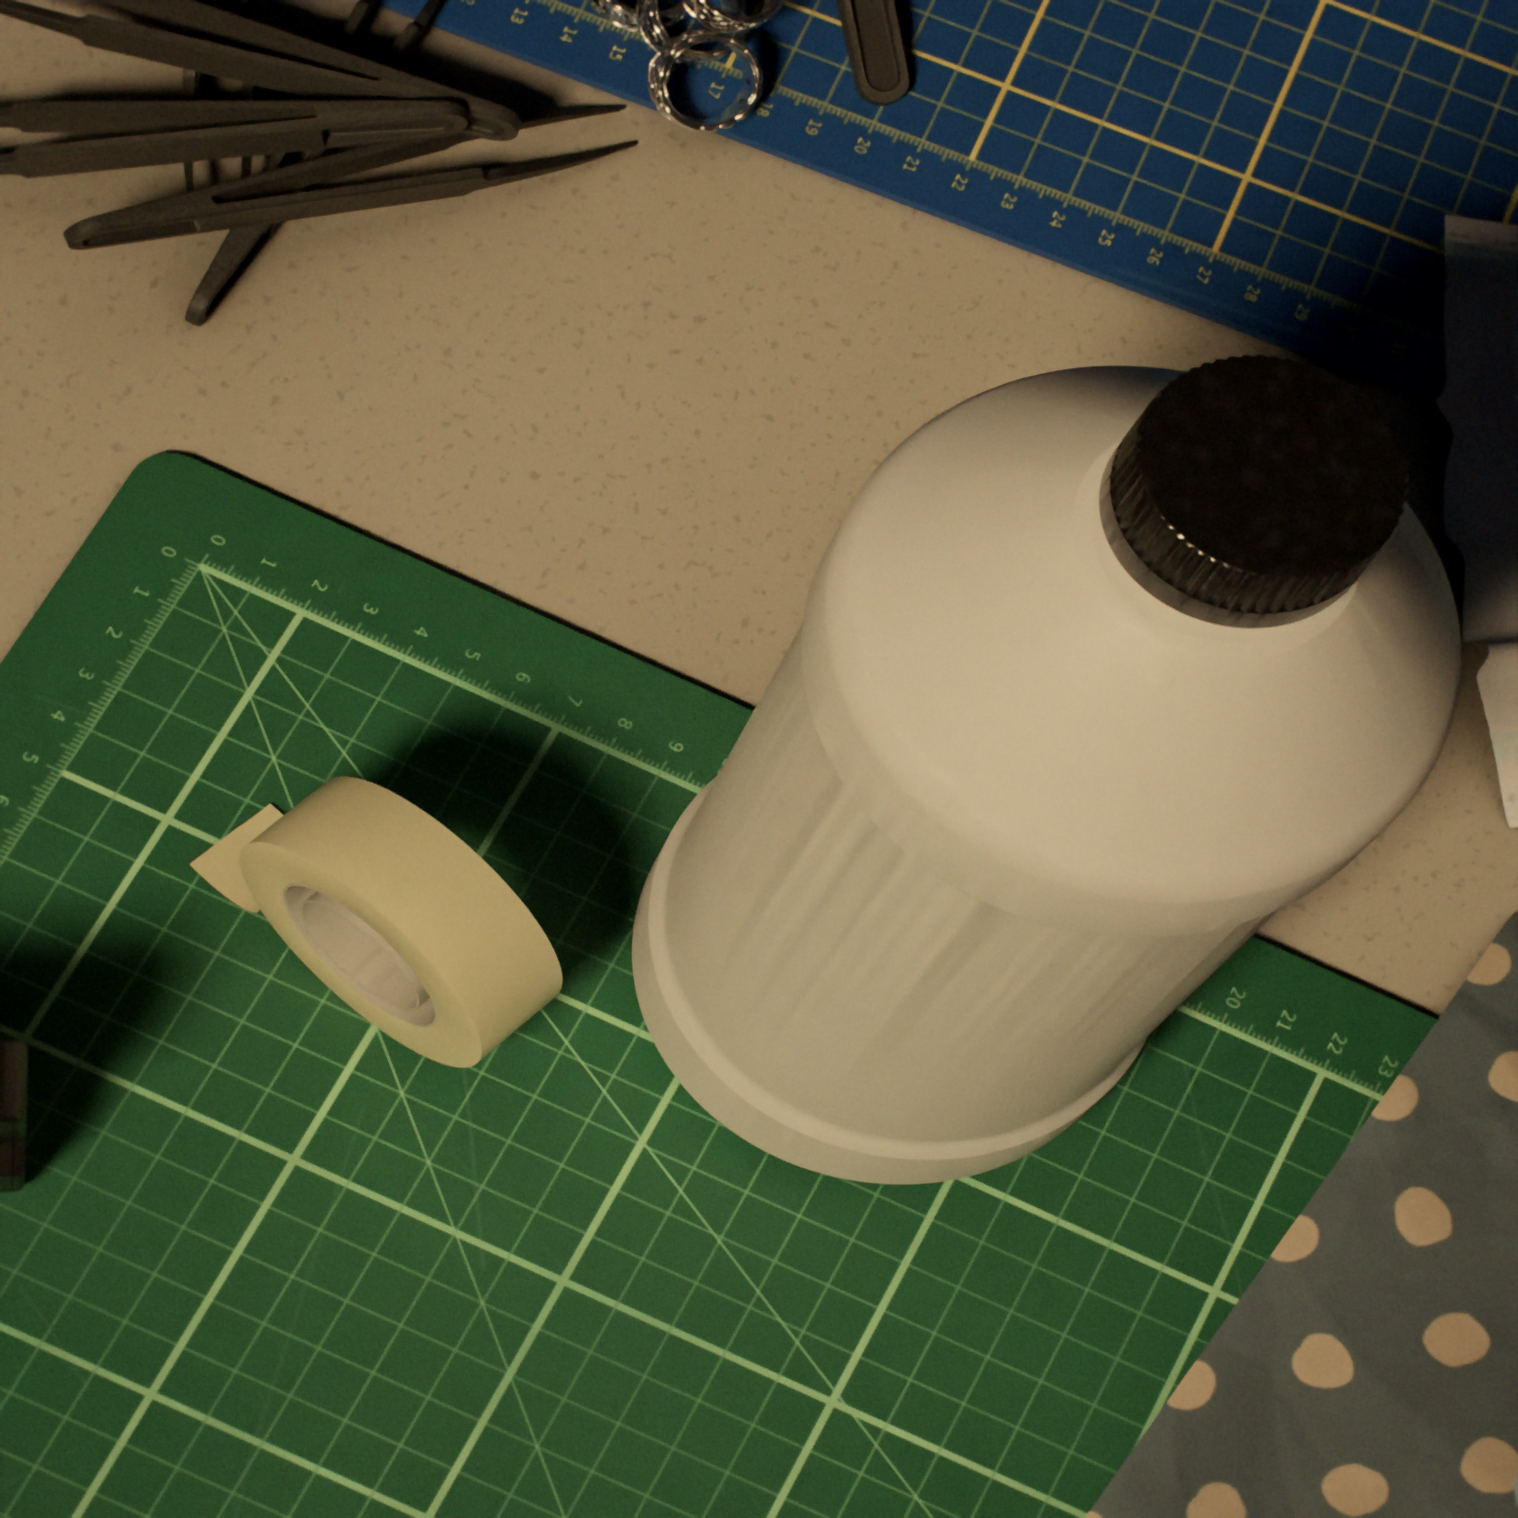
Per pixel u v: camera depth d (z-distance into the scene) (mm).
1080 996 626
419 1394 708
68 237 756
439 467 778
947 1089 676
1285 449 537
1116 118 830
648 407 790
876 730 573
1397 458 539
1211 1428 727
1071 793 563
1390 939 774
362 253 792
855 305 806
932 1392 723
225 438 772
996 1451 721
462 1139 726
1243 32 843
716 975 689
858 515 584
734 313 801
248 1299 709
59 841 734
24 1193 709
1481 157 841
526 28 814
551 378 789
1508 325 826
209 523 762
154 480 763
